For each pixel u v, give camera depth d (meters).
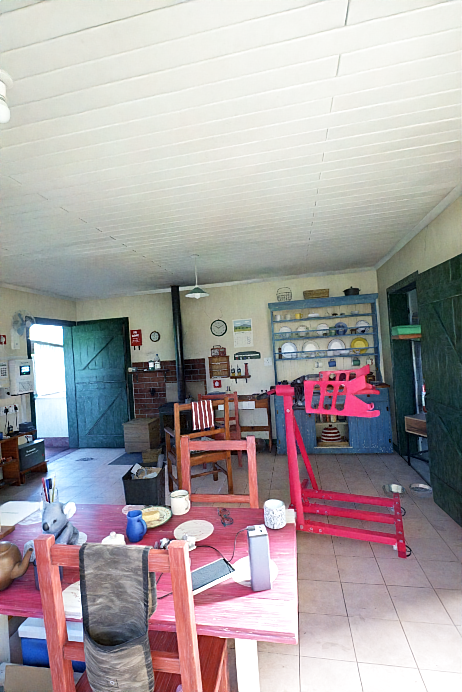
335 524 2.669
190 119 1.455
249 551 1.004
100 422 5.334
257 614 0.909
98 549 0.882
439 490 2.750
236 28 1.056
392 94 1.388
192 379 5.205
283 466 4.025
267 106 1.407
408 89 1.366
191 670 0.857
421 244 3.069
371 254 3.975
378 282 4.619
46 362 14.295
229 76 1.240
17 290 4.415
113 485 3.786
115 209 2.297
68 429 5.486
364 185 2.186
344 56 1.186
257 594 0.983
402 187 2.253
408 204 2.551
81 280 4.310
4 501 3.545
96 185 1.960
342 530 2.355
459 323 2.335
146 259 3.556
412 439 4.093
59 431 5.658
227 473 3.349
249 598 0.969
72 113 1.374
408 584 1.970
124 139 1.562
